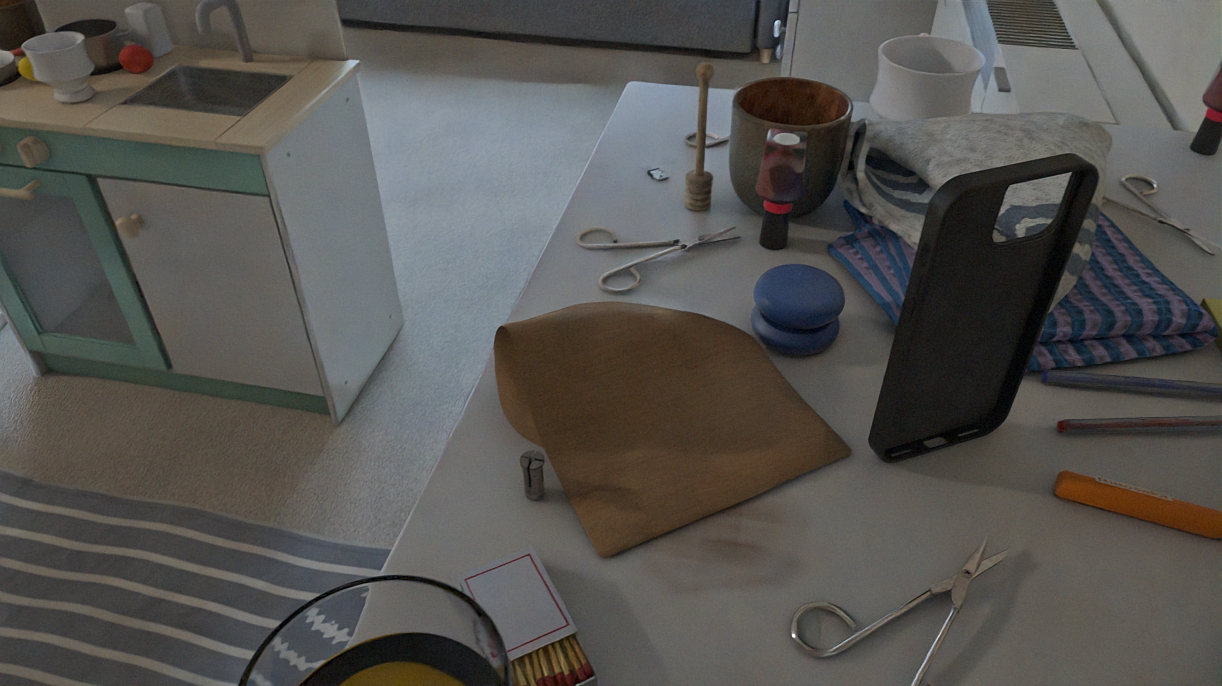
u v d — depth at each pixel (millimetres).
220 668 1174
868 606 400
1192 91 887
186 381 1582
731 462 460
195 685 1153
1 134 1289
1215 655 382
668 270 605
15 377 1631
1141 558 421
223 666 1176
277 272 1343
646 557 421
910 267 573
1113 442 480
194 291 1407
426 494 450
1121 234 605
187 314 1443
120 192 1310
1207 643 386
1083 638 388
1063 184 579
